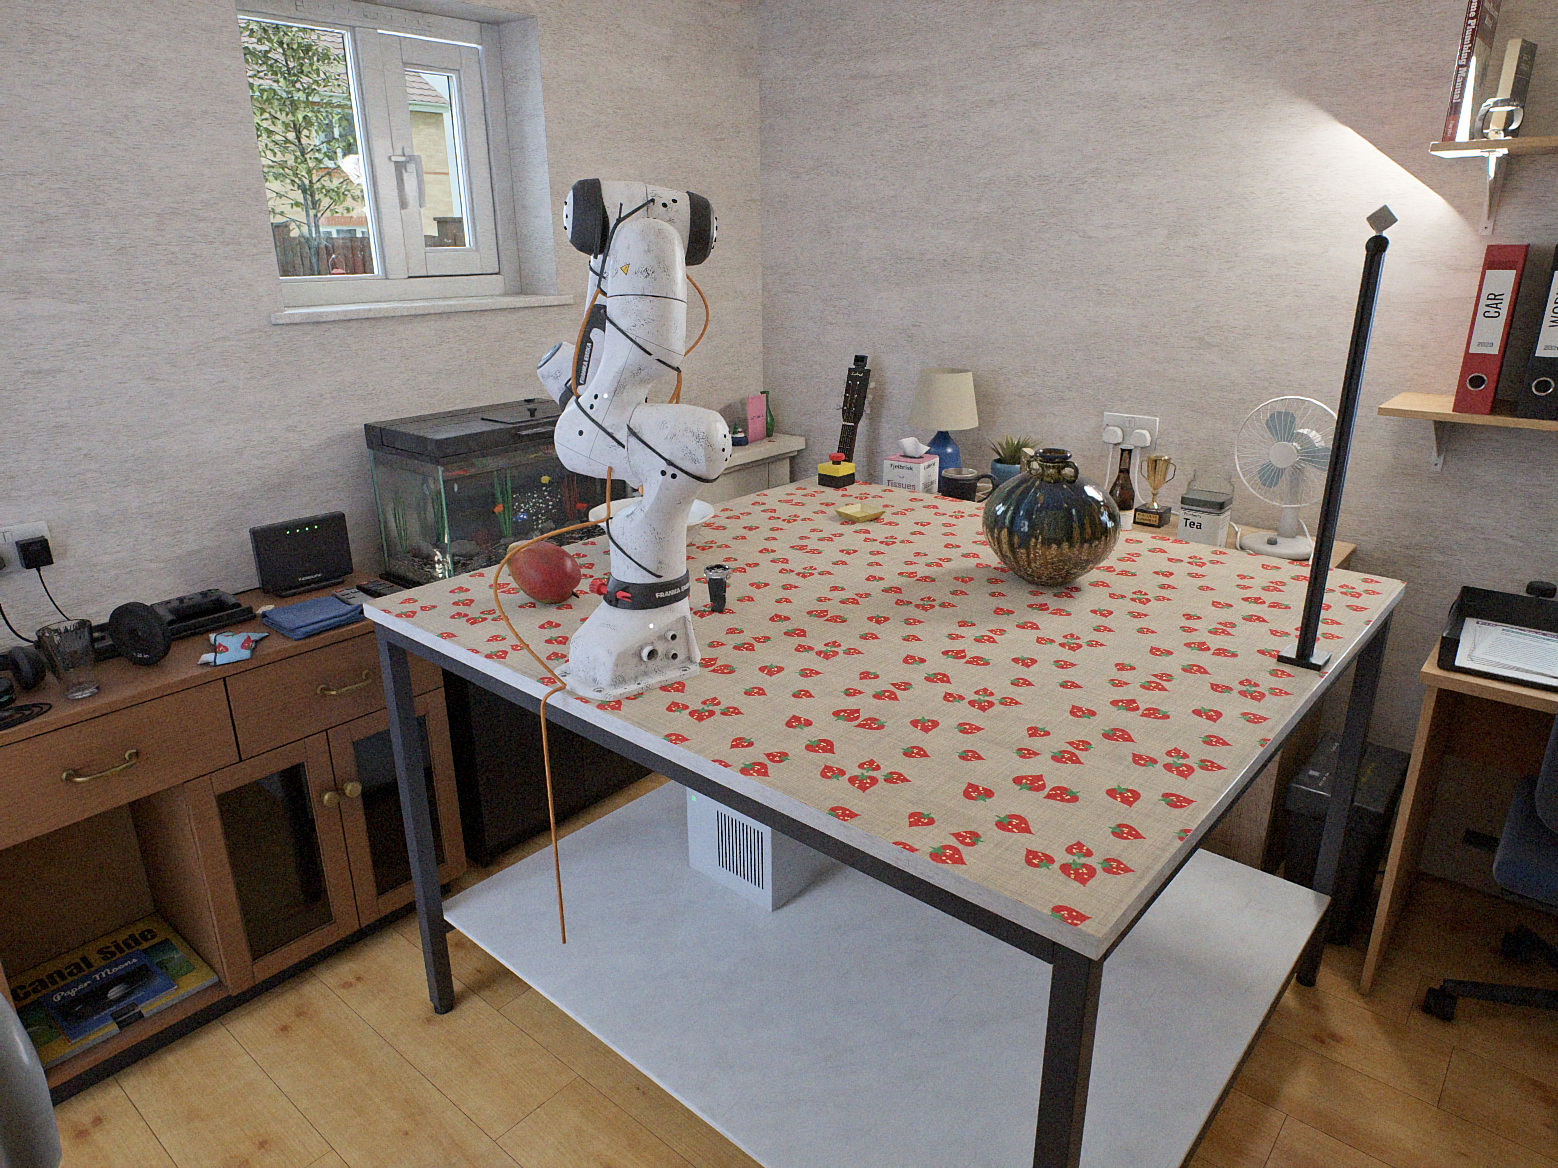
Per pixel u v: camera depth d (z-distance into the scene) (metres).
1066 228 2.648
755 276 3.330
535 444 2.346
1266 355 2.414
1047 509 1.720
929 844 1.056
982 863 1.024
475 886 2.078
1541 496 2.136
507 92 2.670
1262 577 1.862
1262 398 2.444
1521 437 2.133
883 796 1.147
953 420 2.762
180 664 1.855
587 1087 1.872
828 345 3.245
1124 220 2.547
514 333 2.666
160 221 1.991
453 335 2.531
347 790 2.070
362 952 2.231
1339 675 1.582
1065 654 1.529
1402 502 2.307
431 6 2.409
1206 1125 1.538
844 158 3.030
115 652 1.885
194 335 2.080
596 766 2.727
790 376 3.380
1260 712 1.340
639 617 1.426
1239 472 2.328
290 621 1.996
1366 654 1.866
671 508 1.396
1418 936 2.253
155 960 2.063
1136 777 1.183
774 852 1.953
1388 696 2.430
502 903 2.024
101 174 1.901
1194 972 1.819
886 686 1.426
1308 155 2.253
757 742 1.272
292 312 2.199
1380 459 2.314
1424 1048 1.944
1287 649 1.510
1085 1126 1.508
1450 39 2.042
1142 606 1.723
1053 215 2.662
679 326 1.375
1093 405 2.723
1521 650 1.888
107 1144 1.762
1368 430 2.314
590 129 2.717
